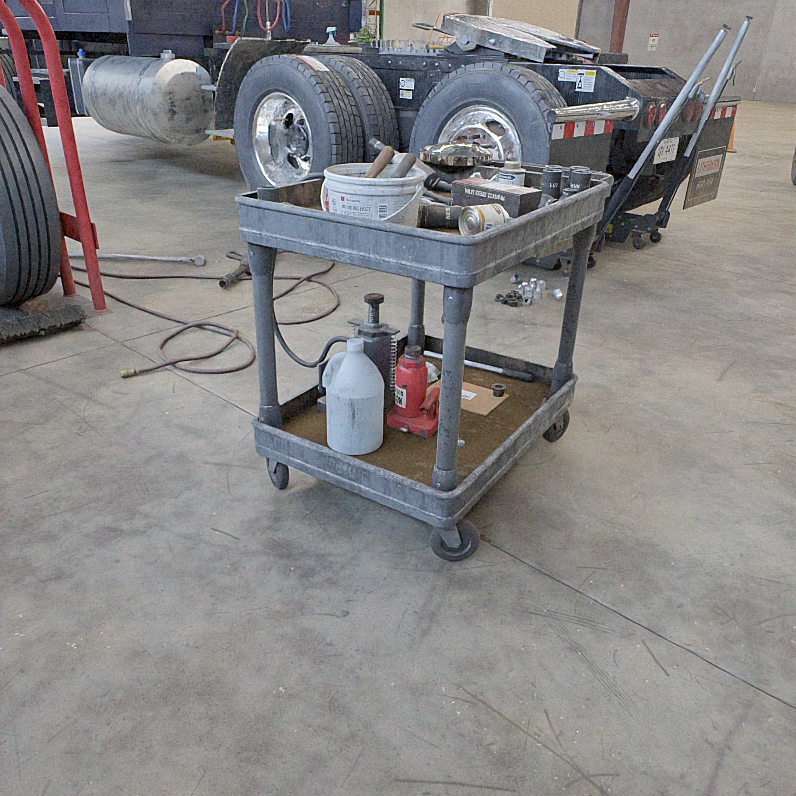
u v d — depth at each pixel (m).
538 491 2.098
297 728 1.348
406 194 1.531
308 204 1.873
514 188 1.669
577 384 2.780
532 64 4.018
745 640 1.587
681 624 1.626
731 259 4.569
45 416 2.414
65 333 3.089
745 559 1.843
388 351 2.094
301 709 1.387
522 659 1.518
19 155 2.886
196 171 6.953
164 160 7.511
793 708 1.425
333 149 4.222
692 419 2.543
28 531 1.855
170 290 3.658
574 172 1.908
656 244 4.867
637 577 1.767
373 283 3.873
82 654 1.493
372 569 1.763
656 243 4.893
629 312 3.572
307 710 1.385
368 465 1.731
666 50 22.731
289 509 1.978
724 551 1.871
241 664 1.482
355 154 4.339
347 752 1.306
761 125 13.708
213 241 4.570
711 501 2.079
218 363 2.854
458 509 1.675
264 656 1.503
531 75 3.710
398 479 1.685
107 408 2.480
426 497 1.661
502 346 3.111
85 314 3.289
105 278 3.805
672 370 2.933
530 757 1.308
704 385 2.809
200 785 1.239
